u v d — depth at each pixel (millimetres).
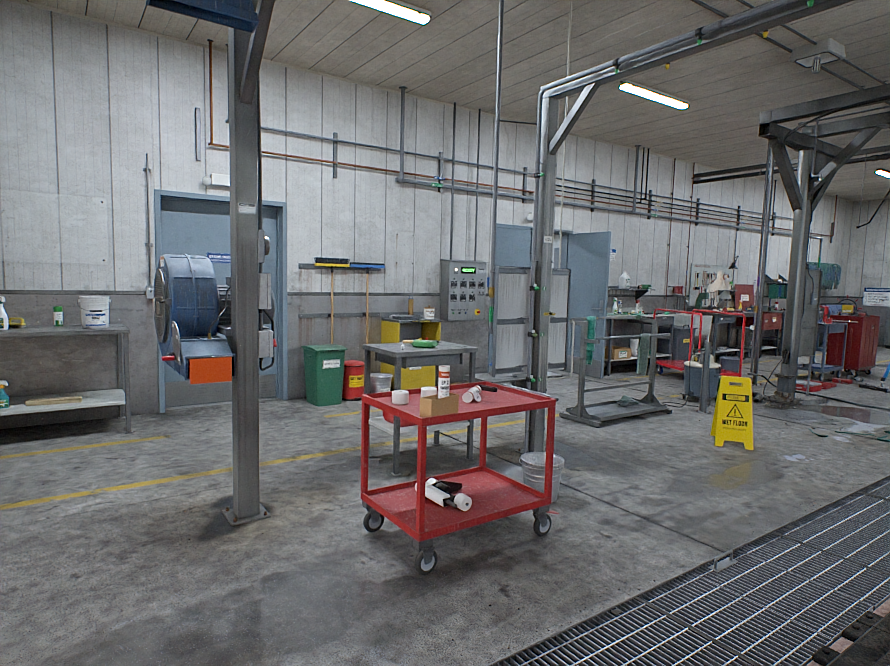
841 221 14046
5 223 4772
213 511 3310
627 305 9585
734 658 2121
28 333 4397
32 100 4798
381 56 5697
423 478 2569
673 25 4855
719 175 10794
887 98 5176
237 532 3049
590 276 8290
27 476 3793
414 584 2575
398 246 6952
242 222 3052
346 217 6525
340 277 6553
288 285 6211
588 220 8841
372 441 4800
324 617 2310
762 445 4975
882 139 8364
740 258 11507
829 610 2472
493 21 4864
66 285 5057
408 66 5948
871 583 2686
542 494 3112
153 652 2071
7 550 2793
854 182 11787
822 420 5974
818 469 4355
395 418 3958
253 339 3145
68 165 4983
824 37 5014
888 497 3814
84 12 4888
